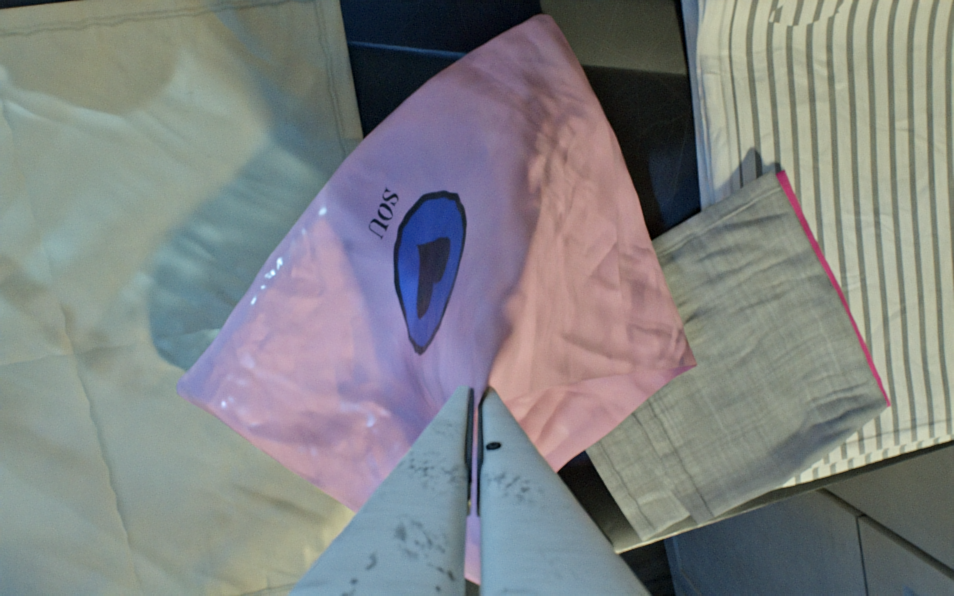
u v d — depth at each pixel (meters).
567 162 0.215
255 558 0.296
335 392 0.256
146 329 0.271
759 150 0.285
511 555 0.079
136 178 0.259
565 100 0.232
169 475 0.284
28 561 0.282
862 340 0.302
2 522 0.278
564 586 0.072
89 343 0.269
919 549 0.512
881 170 0.296
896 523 0.519
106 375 0.272
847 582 0.618
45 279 0.262
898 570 0.532
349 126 0.267
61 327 0.266
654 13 0.275
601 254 0.235
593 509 0.316
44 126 0.251
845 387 0.302
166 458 0.282
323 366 0.255
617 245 0.243
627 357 0.234
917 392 0.319
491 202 0.178
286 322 0.249
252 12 0.254
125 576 0.289
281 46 0.257
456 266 0.185
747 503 0.327
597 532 0.085
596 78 0.277
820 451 0.298
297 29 0.257
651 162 0.287
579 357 0.213
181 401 0.278
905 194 0.300
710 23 0.265
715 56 0.274
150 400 0.276
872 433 0.319
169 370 0.275
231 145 0.262
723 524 0.923
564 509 0.090
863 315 0.309
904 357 0.316
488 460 0.107
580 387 0.294
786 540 0.736
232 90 0.258
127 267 0.265
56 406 0.272
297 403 0.252
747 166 0.285
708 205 0.293
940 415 0.323
